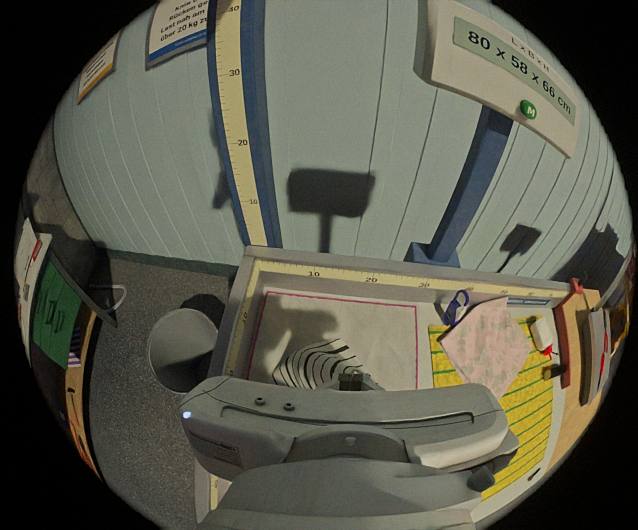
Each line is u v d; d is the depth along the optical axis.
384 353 0.428
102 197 0.969
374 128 0.679
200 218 1.084
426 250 0.443
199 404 0.109
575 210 0.661
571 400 0.277
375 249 1.137
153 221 1.125
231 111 0.239
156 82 0.502
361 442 0.088
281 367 0.389
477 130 0.237
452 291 0.445
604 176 0.351
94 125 0.549
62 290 0.649
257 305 0.461
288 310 0.475
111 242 1.343
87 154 0.681
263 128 0.275
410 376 0.400
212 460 0.088
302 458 0.091
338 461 0.054
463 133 0.621
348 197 0.919
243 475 0.055
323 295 0.497
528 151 0.574
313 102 0.628
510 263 1.068
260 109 0.249
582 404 0.219
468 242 1.005
